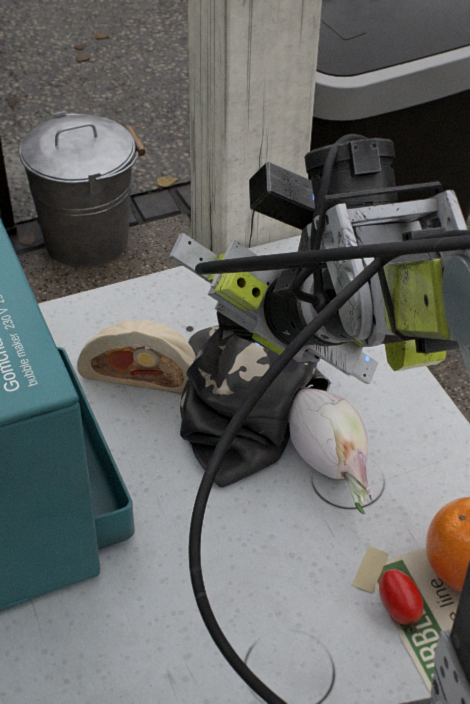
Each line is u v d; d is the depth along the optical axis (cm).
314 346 84.2
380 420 96.2
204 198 114.2
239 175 107.1
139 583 84.1
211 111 104.6
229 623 81.8
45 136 211.7
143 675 78.7
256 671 79.1
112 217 215.1
